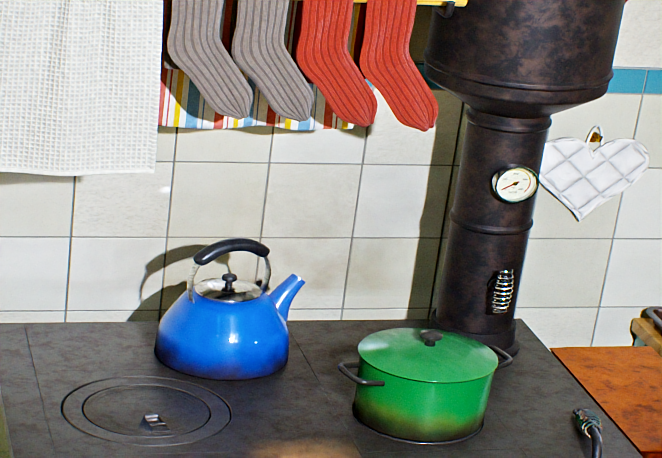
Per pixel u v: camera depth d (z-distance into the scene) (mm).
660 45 3028
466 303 2868
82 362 2754
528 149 2762
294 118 2573
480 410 2623
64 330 2862
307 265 3050
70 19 2422
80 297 2982
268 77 2532
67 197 2900
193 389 2699
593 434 2586
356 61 2584
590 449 2626
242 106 2534
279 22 2497
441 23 2677
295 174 2971
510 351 2917
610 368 2908
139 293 3003
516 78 2629
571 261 3162
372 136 2971
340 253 3054
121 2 2434
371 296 3104
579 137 3058
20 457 2447
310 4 2494
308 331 2945
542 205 3100
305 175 2976
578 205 3099
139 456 2481
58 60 2445
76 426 2550
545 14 2588
